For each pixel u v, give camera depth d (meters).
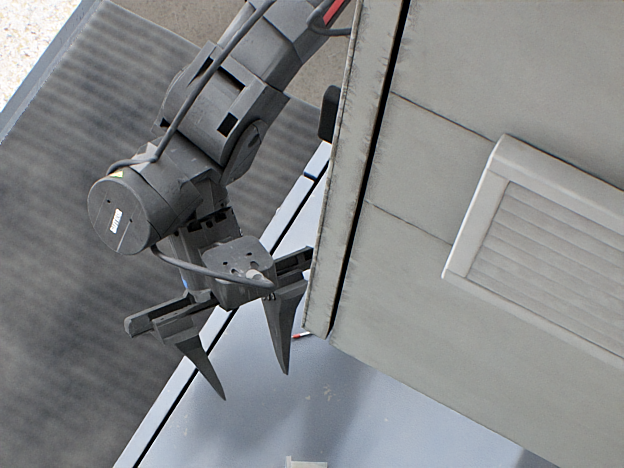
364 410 1.165
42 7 1.182
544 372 0.701
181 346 1.016
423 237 0.644
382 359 0.806
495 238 0.588
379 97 0.559
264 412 1.164
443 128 0.553
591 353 0.624
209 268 0.947
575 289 0.583
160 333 1.009
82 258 1.898
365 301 0.746
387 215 0.645
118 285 1.882
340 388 1.172
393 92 0.551
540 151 0.527
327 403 1.167
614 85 0.471
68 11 1.180
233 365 1.180
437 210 0.615
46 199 1.931
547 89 0.493
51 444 1.797
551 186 0.522
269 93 0.927
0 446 1.796
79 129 1.974
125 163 0.953
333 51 2.030
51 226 1.916
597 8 0.442
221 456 1.150
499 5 0.467
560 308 0.606
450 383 0.782
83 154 1.956
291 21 0.903
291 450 1.152
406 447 1.152
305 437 1.156
